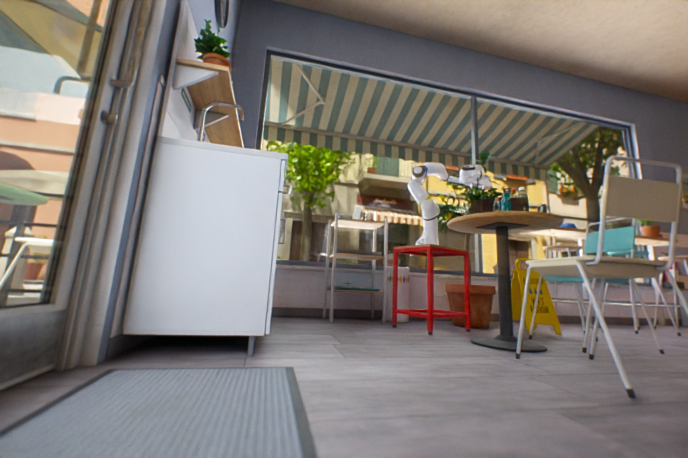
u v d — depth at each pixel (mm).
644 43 3636
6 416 676
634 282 1884
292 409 774
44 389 837
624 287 3730
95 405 741
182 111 1600
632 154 4284
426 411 815
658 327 3486
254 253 1363
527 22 3430
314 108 4394
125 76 1212
